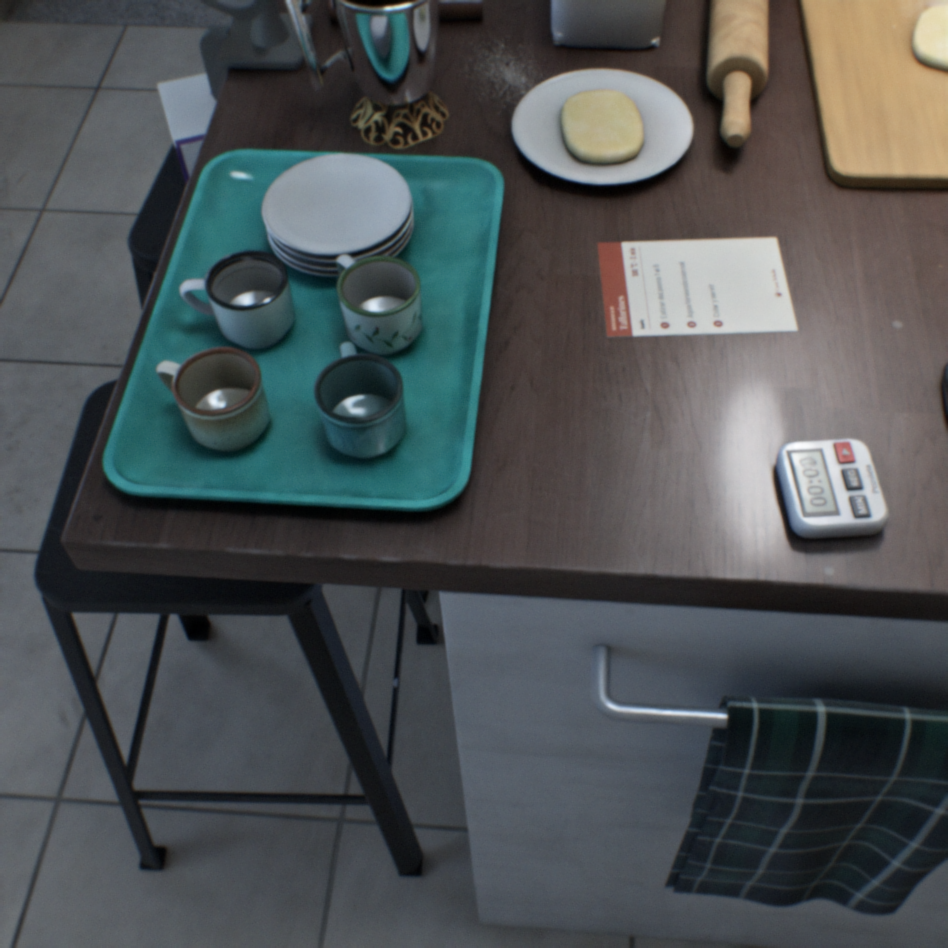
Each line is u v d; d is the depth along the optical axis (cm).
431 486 83.0
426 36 98.2
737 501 82.3
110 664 177.0
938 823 89.6
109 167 244.2
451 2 114.7
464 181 101.5
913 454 84.4
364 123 106.1
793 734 82.9
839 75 108.0
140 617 181.6
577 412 87.3
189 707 172.6
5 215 236.2
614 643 87.2
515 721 100.1
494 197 98.5
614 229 98.7
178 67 264.0
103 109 255.6
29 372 211.5
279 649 177.9
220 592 108.9
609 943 152.1
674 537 80.7
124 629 180.5
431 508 80.4
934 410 86.8
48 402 207.3
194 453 85.4
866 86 107.0
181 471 84.4
